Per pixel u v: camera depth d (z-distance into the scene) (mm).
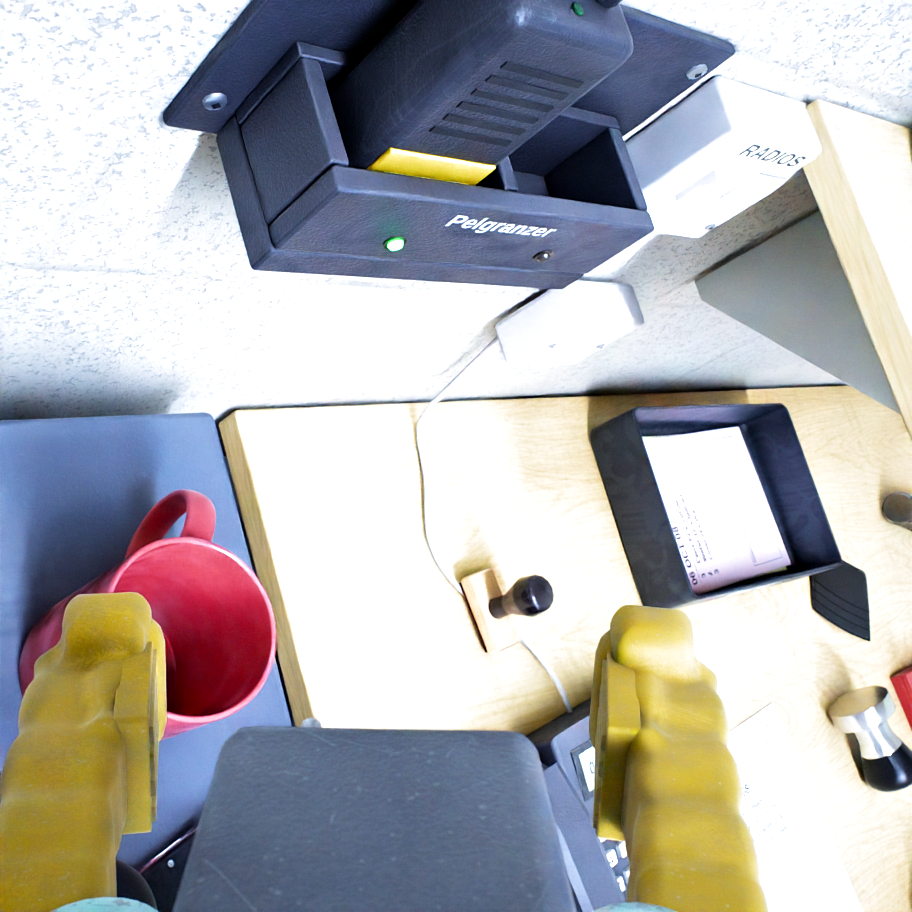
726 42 448
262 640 490
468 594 781
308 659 690
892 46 498
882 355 503
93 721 174
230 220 478
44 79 351
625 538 923
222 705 481
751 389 1159
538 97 353
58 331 537
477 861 89
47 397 618
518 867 88
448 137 361
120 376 619
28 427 550
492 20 315
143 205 444
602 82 442
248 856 88
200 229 478
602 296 676
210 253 503
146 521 542
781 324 696
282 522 714
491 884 86
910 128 599
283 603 696
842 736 1039
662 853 150
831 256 669
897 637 1170
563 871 90
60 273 480
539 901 84
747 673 978
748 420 1104
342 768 101
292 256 385
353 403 803
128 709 178
